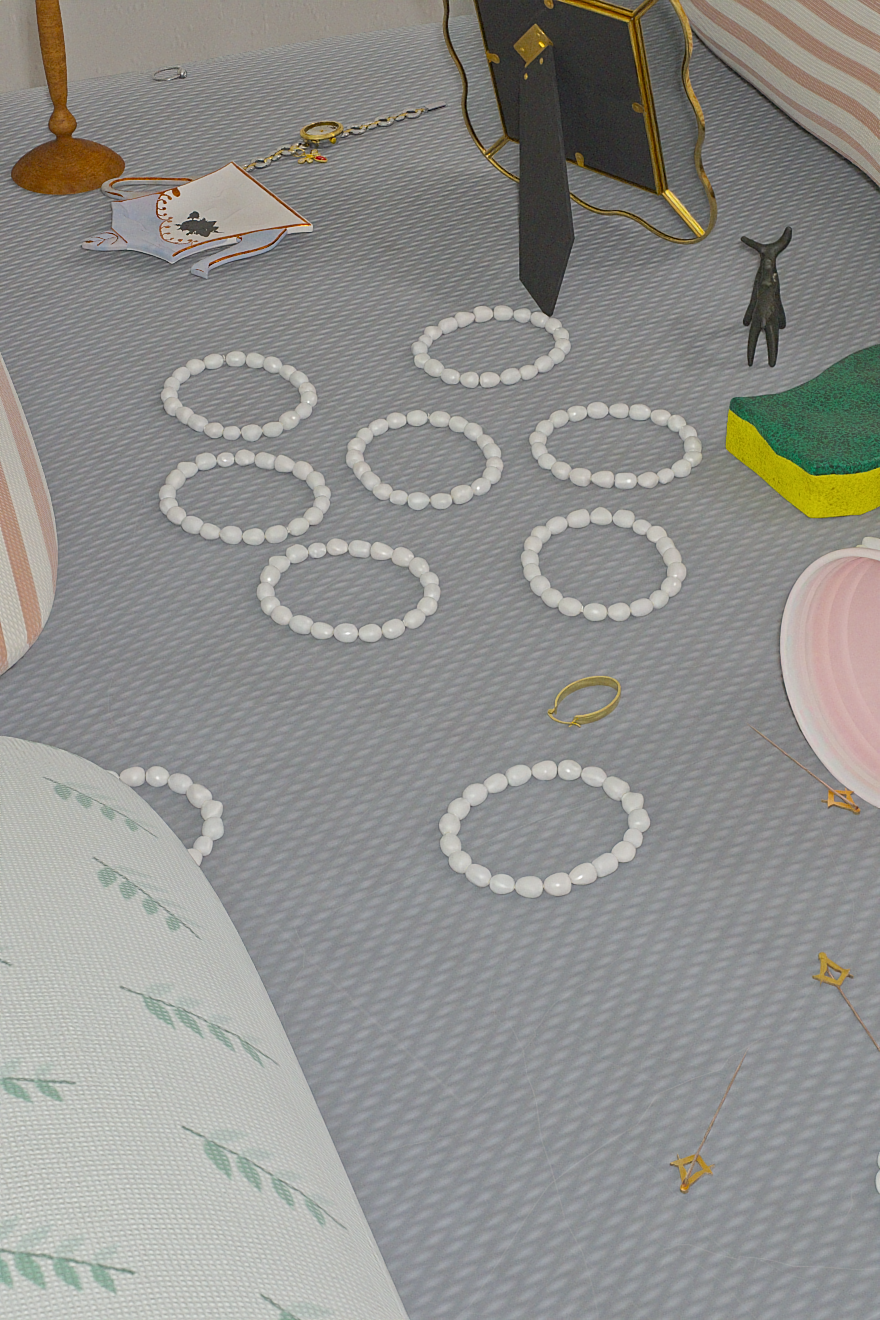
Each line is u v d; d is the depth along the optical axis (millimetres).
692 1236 680
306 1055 740
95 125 1290
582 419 1037
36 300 1137
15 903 605
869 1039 741
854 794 835
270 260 1165
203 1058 575
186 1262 507
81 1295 490
